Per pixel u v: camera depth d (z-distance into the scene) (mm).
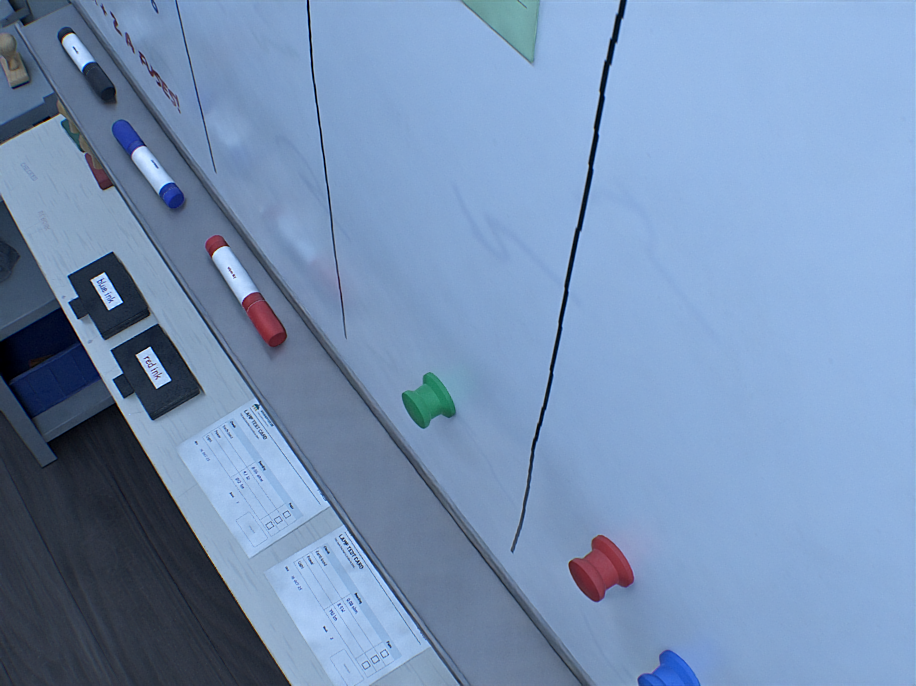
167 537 1931
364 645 937
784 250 281
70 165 1238
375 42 441
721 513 391
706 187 297
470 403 580
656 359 375
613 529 493
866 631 339
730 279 310
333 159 568
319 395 776
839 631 356
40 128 1272
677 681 499
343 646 936
